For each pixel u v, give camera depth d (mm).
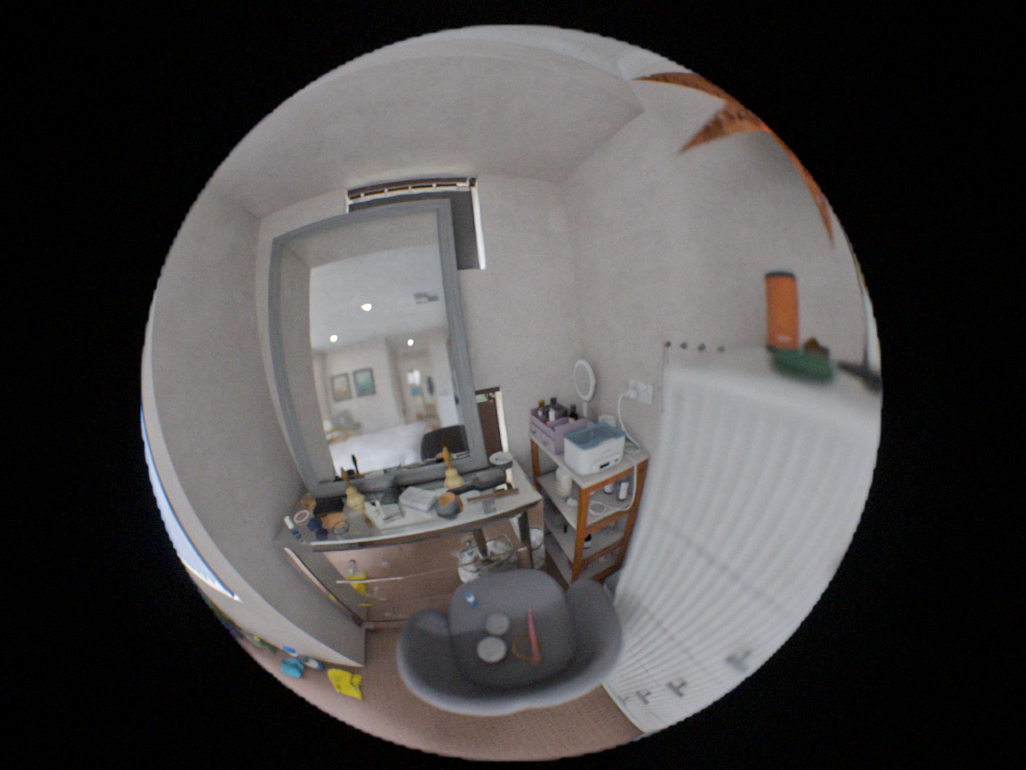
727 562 147
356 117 242
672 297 557
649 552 282
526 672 271
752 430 139
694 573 191
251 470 462
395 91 198
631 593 322
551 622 402
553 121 426
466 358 833
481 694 201
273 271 527
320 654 341
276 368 596
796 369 102
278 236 495
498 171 736
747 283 325
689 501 216
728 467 166
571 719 238
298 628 293
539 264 931
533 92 289
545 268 944
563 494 941
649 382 727
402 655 209
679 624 189
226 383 398
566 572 977
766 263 257
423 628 346
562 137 512
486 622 407
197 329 241
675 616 203
